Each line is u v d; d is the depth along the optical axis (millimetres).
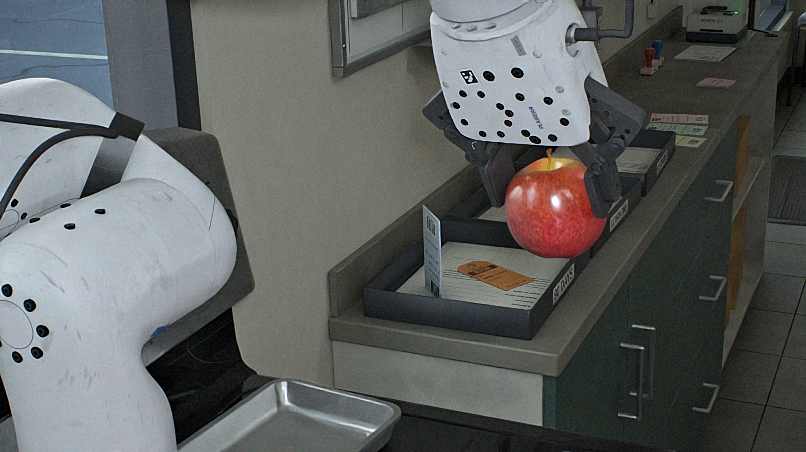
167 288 697
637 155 2361
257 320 1498
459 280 1758
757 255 3847
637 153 2374
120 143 751
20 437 697
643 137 2416
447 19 707
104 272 656
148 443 702
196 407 1141
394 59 1791
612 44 2999
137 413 689
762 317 3779
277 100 1482
